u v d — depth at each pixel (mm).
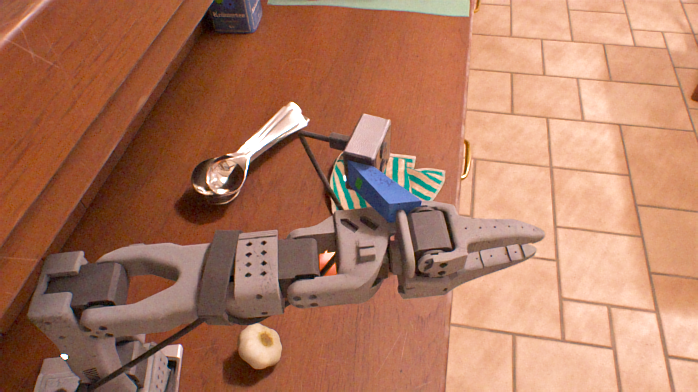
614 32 2535
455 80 892
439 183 741
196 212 722
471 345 1540
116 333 348
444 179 747
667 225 1797
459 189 740
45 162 173
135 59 216
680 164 1975
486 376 1480
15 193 162
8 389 571
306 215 714
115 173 774
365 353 587
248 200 734
